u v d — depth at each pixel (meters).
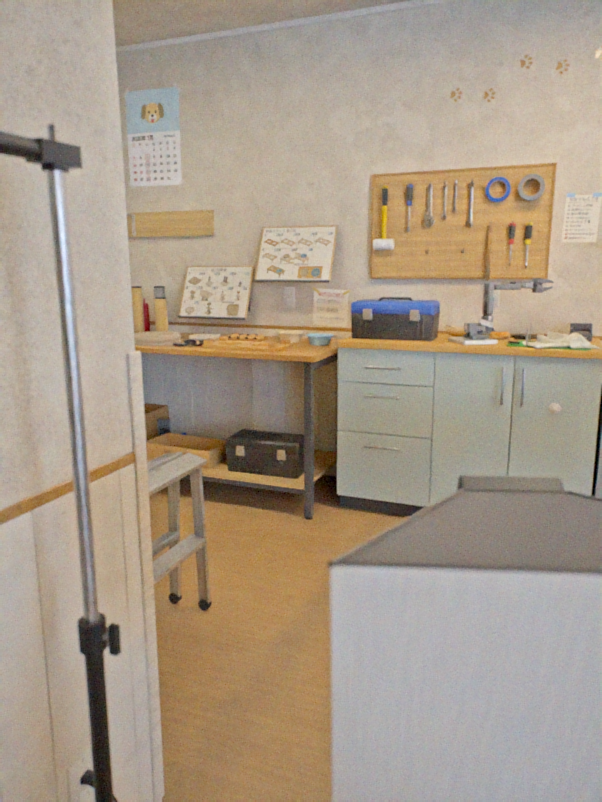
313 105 3.357
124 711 1.253
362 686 0.490
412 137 3.202
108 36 1.074
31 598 1.002
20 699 0.998
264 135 3.488
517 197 3.055
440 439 2.937
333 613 0.448
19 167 0.921
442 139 3.151
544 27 2.902
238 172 3.586
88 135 1.045
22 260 0.937
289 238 3.499
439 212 3.223
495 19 2.968
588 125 2.910
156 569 1.997
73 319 0.747
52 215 0.719
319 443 3.724
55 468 1.030
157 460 2.141
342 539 2.865
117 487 1.178
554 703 0.484
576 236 3.013
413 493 3.038
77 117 1.020
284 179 3.494
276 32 3.356
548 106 2.955
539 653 0.456
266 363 3.752
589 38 2.847
